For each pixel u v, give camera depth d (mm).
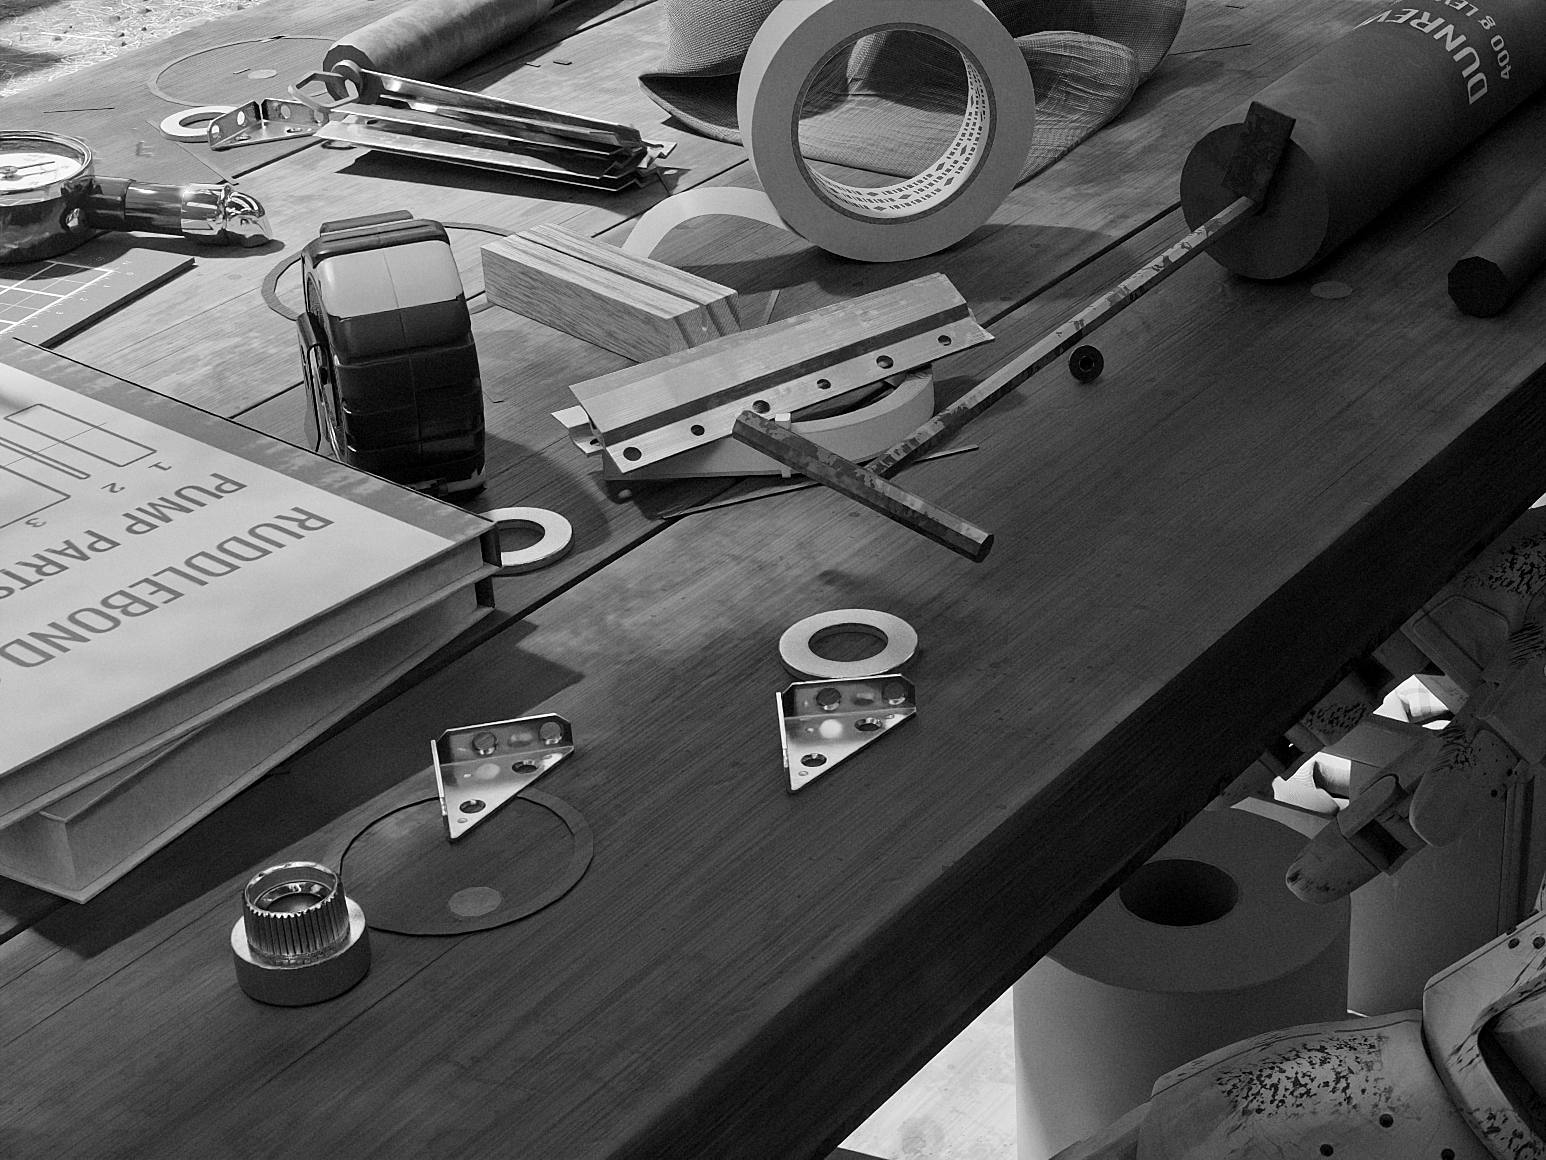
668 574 793
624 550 811
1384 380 877
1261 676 769
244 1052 610
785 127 960
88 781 665
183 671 682
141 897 666
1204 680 741
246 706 704
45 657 693
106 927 656
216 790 701
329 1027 617
